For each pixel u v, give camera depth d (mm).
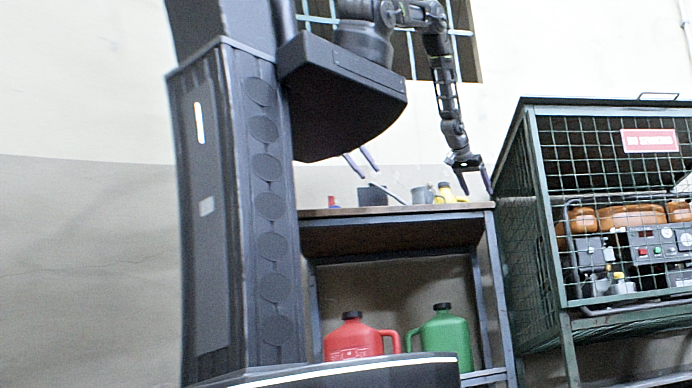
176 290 1880
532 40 2644
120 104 1988
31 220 1842
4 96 1919
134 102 2001
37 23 1999
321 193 2115
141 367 1805
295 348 1091
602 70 2744
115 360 1795
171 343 1839
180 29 1268
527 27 2653
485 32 2563
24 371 1751
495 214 2276
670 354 2454
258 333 1043
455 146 1834
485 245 2287
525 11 2674
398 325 2083
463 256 2241
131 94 2006
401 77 1384
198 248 1138
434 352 1158
